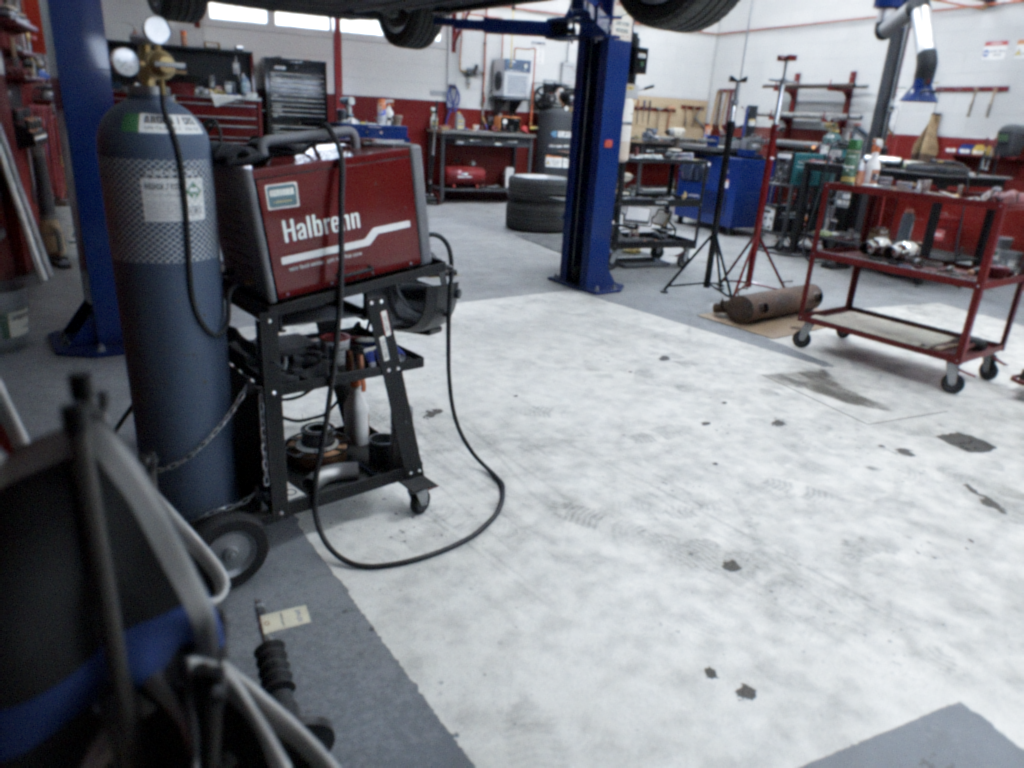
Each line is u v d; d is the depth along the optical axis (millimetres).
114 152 1480
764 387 3363
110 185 1512
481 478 2364
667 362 3633
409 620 1687
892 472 2586
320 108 8382
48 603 553
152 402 1667
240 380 1838
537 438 2684
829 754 1392
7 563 537
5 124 4362
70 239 4977
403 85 9158
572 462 2513
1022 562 2075
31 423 2556
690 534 2114
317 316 1813
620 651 1630
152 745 671
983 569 2029
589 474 2435
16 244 4470
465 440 2374
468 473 2392
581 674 1555
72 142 3015
